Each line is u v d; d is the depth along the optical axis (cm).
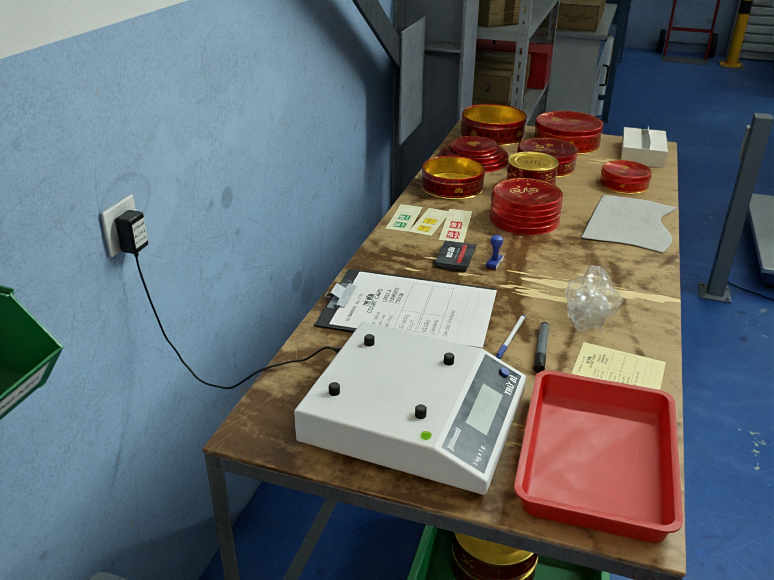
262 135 172.4
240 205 167.9
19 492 114.6
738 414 234.5
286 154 186.7
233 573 126.8
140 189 131.1
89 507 132.7
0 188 100.9
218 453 112.0
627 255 167.6
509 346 136.6
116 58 119.0
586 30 370.4
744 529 194.7
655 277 159.1
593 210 188.3
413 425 106.5
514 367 131.0
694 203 374.6
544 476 107.9
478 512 102.3
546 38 374.9
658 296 152.3
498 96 297.1
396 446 105.0
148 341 141.7
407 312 145.4
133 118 125.8
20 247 106.2
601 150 225.9
